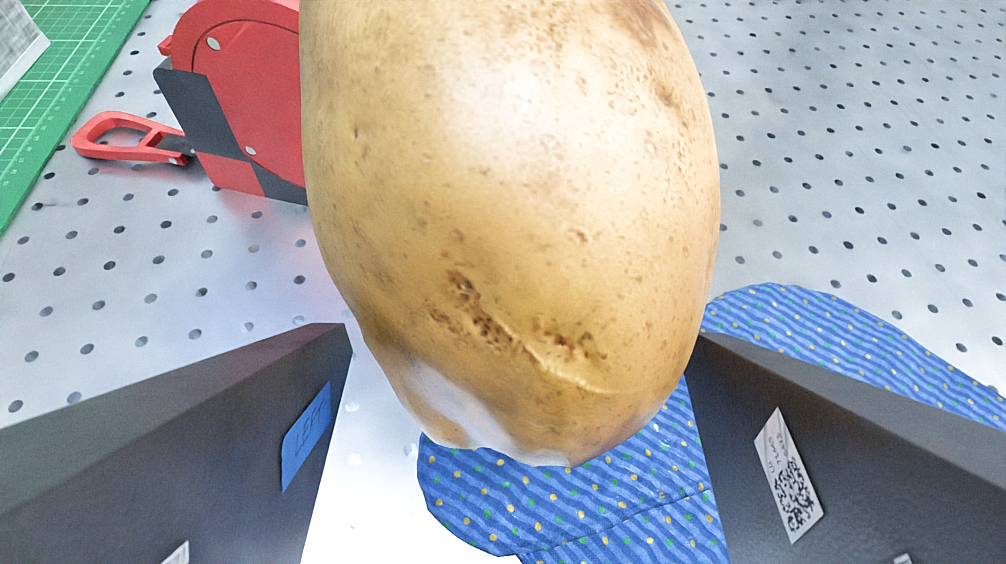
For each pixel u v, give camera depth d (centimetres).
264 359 7.4
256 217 30.9
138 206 30.2
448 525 21.2
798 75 42.1
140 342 25.8
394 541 21.2
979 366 27.6
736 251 31.1
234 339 25.8
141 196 30.6
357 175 7.5
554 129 6.7
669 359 8.2
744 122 38.1
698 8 47.1
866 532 5.5
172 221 29.7
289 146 27.0
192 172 31.9
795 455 6.8
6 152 31.6
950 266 31.5
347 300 9.6
